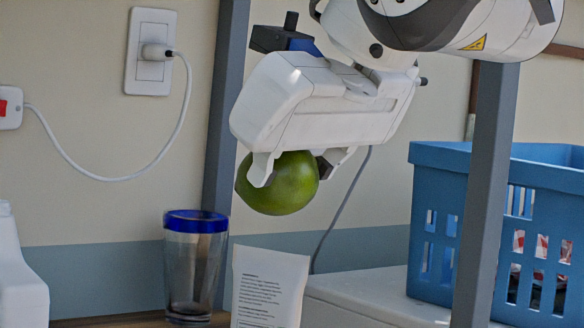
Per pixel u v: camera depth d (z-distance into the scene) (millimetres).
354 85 852
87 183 1304
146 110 1350
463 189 1334
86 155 1297
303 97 790
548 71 1973
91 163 1304
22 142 1230
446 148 1341
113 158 1326
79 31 1261
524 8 709
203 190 1426
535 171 1243
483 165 1064
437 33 665
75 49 1261
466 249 1081
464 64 1788
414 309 1342
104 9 1281
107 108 1308
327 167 927
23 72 1216
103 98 1301
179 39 1368
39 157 1250
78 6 1254
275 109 789
